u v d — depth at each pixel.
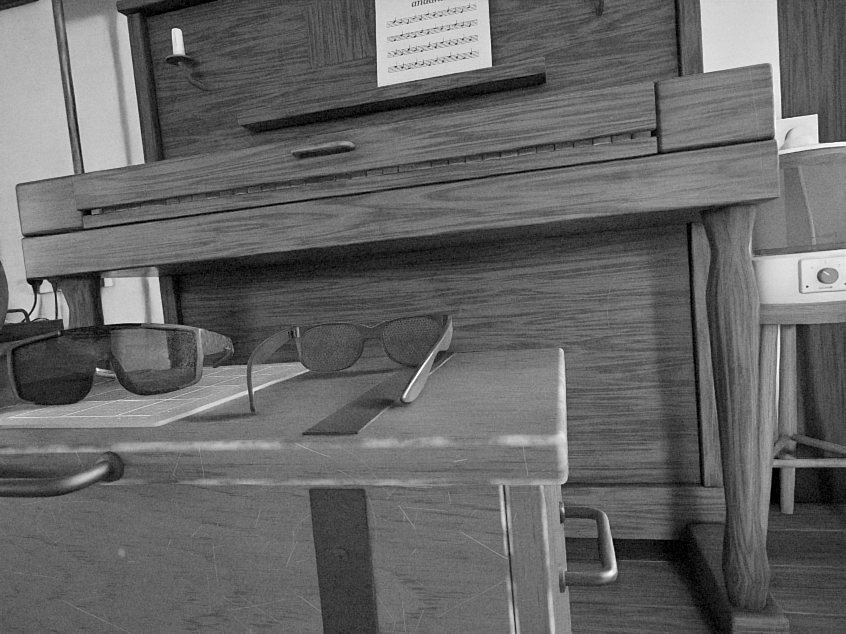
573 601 0.953
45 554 0.359
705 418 1.013
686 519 1.037
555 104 0.705
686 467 1.048
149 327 0.462
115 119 1.573
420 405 0.352
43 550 0.359
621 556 1.084
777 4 1.173
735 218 0.721
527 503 0.282
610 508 1.068
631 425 1.064
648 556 1.075
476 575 0.292
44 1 1.593
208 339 0.486
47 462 0.336
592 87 1.026
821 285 0.956
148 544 0.339
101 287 1.635
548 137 0.711
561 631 0.352
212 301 1.252
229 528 0.324
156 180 0.850
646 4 0.993
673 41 0.988
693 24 0.961
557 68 1.037
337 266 1.174
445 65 1.039
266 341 0.453
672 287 1.025
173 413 0.382
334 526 0.306
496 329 1.108
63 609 0.359
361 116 1.133
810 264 0.957
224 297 1.244
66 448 0.333
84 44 1.575
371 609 0.305
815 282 0.958
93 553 0.349
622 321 1.051
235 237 0.847
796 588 0.933
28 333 1.354
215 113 1.208
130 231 0.890
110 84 1.567
